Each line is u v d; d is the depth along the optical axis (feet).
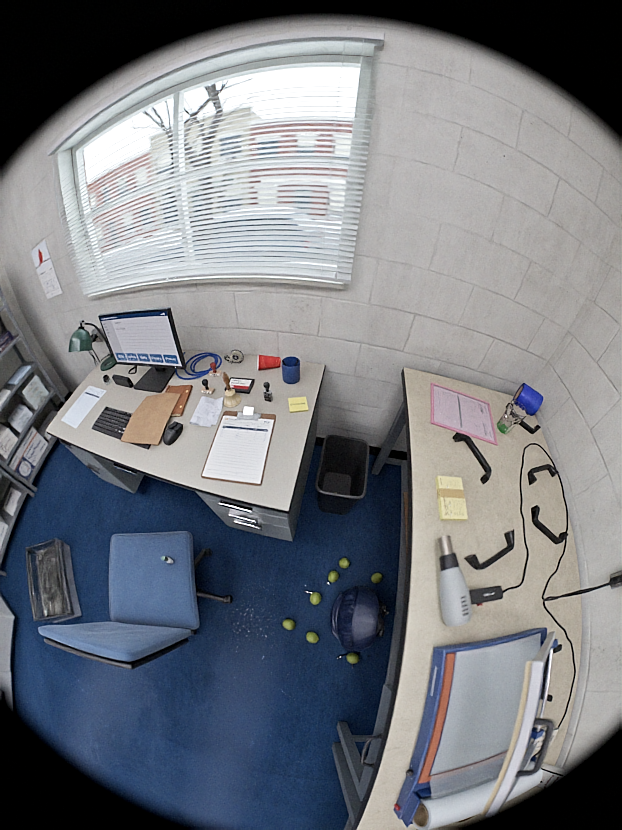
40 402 4.104
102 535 3.875
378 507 5.066
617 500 1.404
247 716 2.253
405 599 1.727
